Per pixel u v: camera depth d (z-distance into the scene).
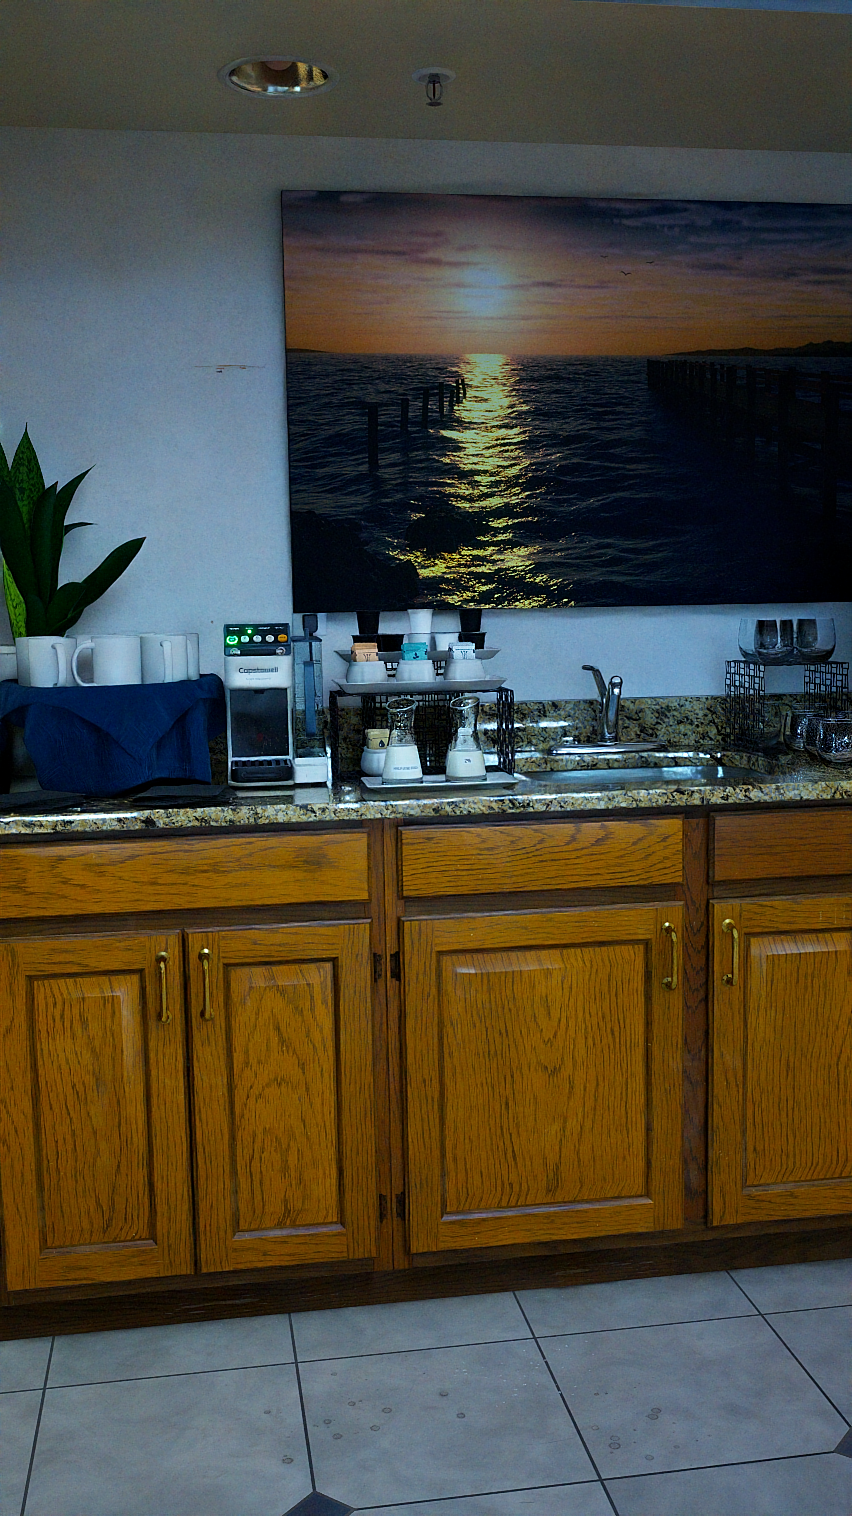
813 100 2.689
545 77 2.542
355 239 2.843
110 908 2.323
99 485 2.853
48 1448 2.158
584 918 2.455
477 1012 2.444
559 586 2.988
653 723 3.062
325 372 2.862
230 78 2.524
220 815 2.316
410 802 2.364
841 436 3.050
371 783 2.513
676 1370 2.340
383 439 2.896
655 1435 2.163
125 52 2.388
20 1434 2.195
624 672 3.070
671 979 2.457
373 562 2.920
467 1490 2.039
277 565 2.927
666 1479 2.056
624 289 2.941
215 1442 2.165
